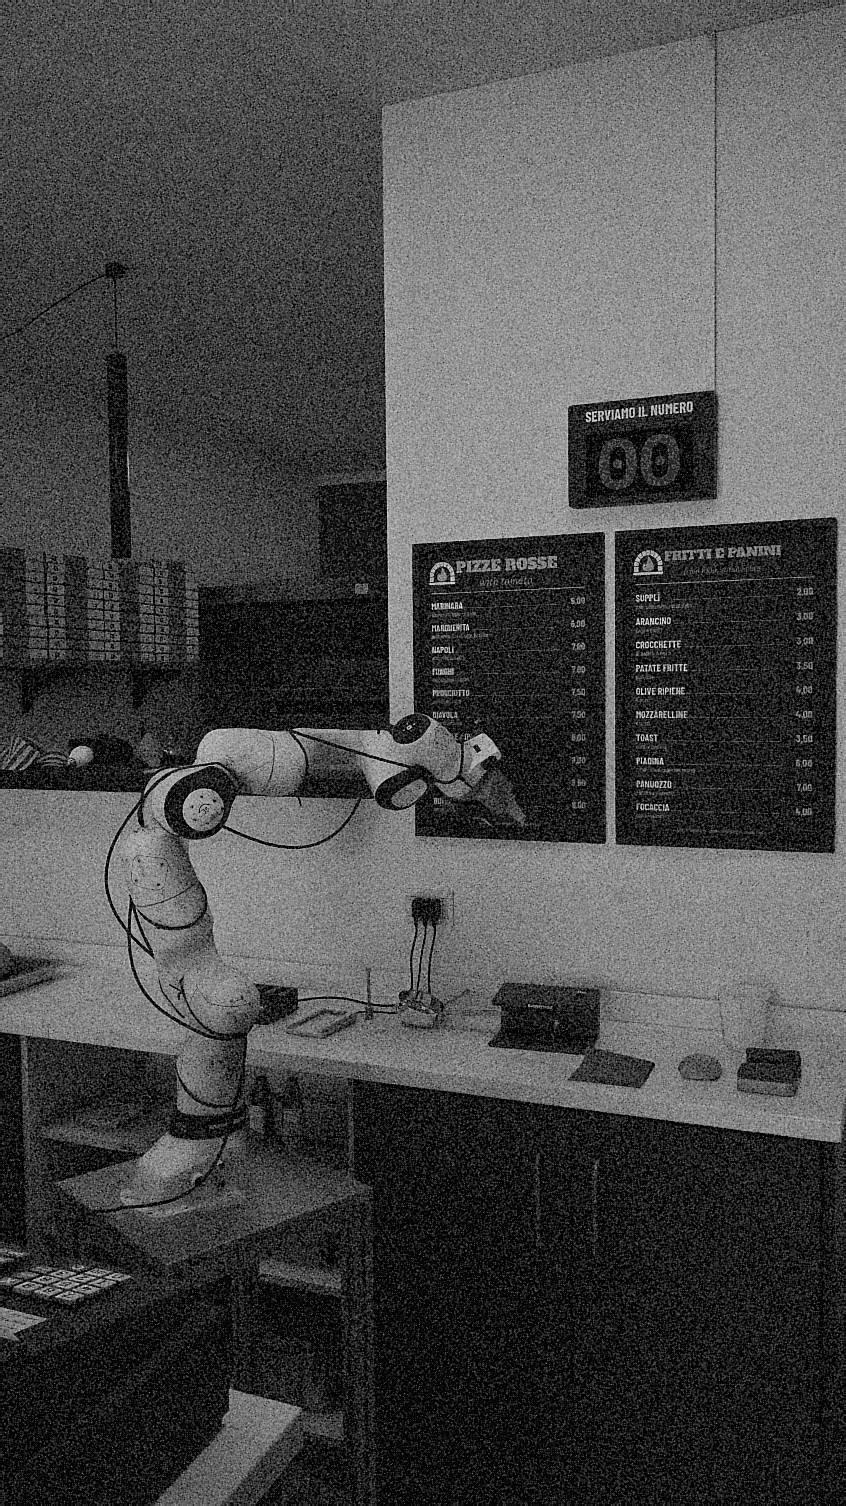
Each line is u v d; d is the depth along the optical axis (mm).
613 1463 2063
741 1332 1964
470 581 2574
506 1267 2123
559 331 2477
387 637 5377
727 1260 1967
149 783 1952
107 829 2997
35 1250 1136
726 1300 1971
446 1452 2188
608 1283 2050
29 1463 870
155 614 5005
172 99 2564
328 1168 2058
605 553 2462
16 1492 839
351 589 5159
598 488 2414
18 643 4239
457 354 2567
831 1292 1923
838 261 2258
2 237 3330
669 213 2377
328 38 2331
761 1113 1930
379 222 3252
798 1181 1916
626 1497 2056
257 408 5380
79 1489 897
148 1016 2542
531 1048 2272
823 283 2270
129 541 3596
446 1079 2146
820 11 2248
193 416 5522
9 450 4666
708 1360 1988
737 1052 2247
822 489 2289
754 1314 1954
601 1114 2042
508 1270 2122
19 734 4731
